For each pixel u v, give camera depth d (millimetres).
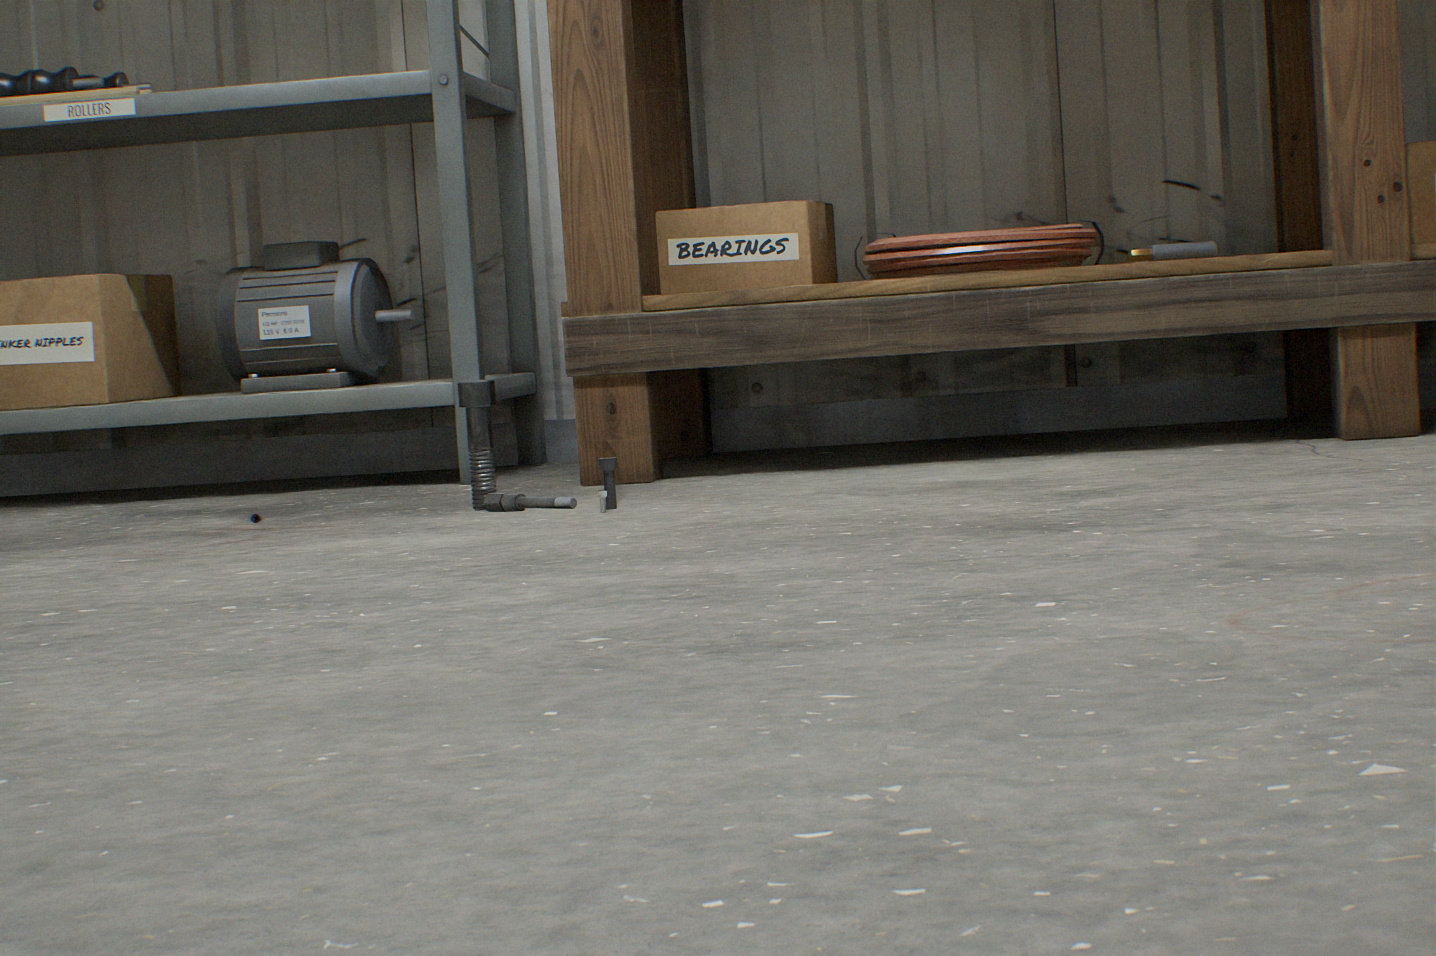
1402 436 2894
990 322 2926
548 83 3586
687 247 3258
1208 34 3479
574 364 2984
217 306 3362
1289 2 3366
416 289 3639
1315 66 2935
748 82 3573
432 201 3636
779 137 3574
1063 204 3534
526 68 3607
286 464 3666
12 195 3705
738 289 3247
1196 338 3530
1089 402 3531
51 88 3295
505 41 3548
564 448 3618
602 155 2972
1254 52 3491
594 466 3000
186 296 3687
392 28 3607
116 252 3694
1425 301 2869
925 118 3546
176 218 3680
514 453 3627
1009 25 3527
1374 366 2890
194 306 3683
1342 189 2880
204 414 3247
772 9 3562
